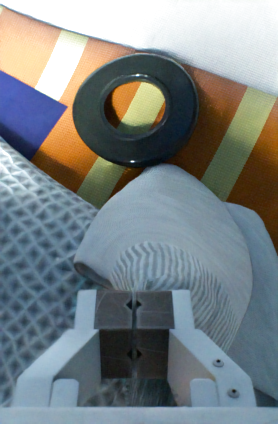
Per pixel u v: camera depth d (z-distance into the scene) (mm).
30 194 257
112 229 212
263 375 237
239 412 119
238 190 281
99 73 292
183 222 224
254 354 240
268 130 288
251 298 250
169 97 284
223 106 294
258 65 302
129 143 279
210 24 312
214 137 290
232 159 285
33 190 259
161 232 203
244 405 129
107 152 279
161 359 156
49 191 260
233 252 237
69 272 237
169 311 156
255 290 251
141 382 190
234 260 232
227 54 305
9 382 231
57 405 129
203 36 310
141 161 277
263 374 237
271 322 246
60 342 146
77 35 315
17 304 238
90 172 291
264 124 289
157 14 317
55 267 239
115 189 287
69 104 303
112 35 316
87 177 290
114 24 318
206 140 290
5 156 274
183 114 281
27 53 314
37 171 273
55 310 233
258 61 302
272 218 275
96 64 308
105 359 156
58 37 315
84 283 235
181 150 289
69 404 129
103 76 291
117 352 155
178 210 235
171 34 312
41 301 236
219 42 308
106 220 222
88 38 313
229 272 220
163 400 208
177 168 280
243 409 120
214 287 196
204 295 185
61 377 139
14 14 322
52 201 256
